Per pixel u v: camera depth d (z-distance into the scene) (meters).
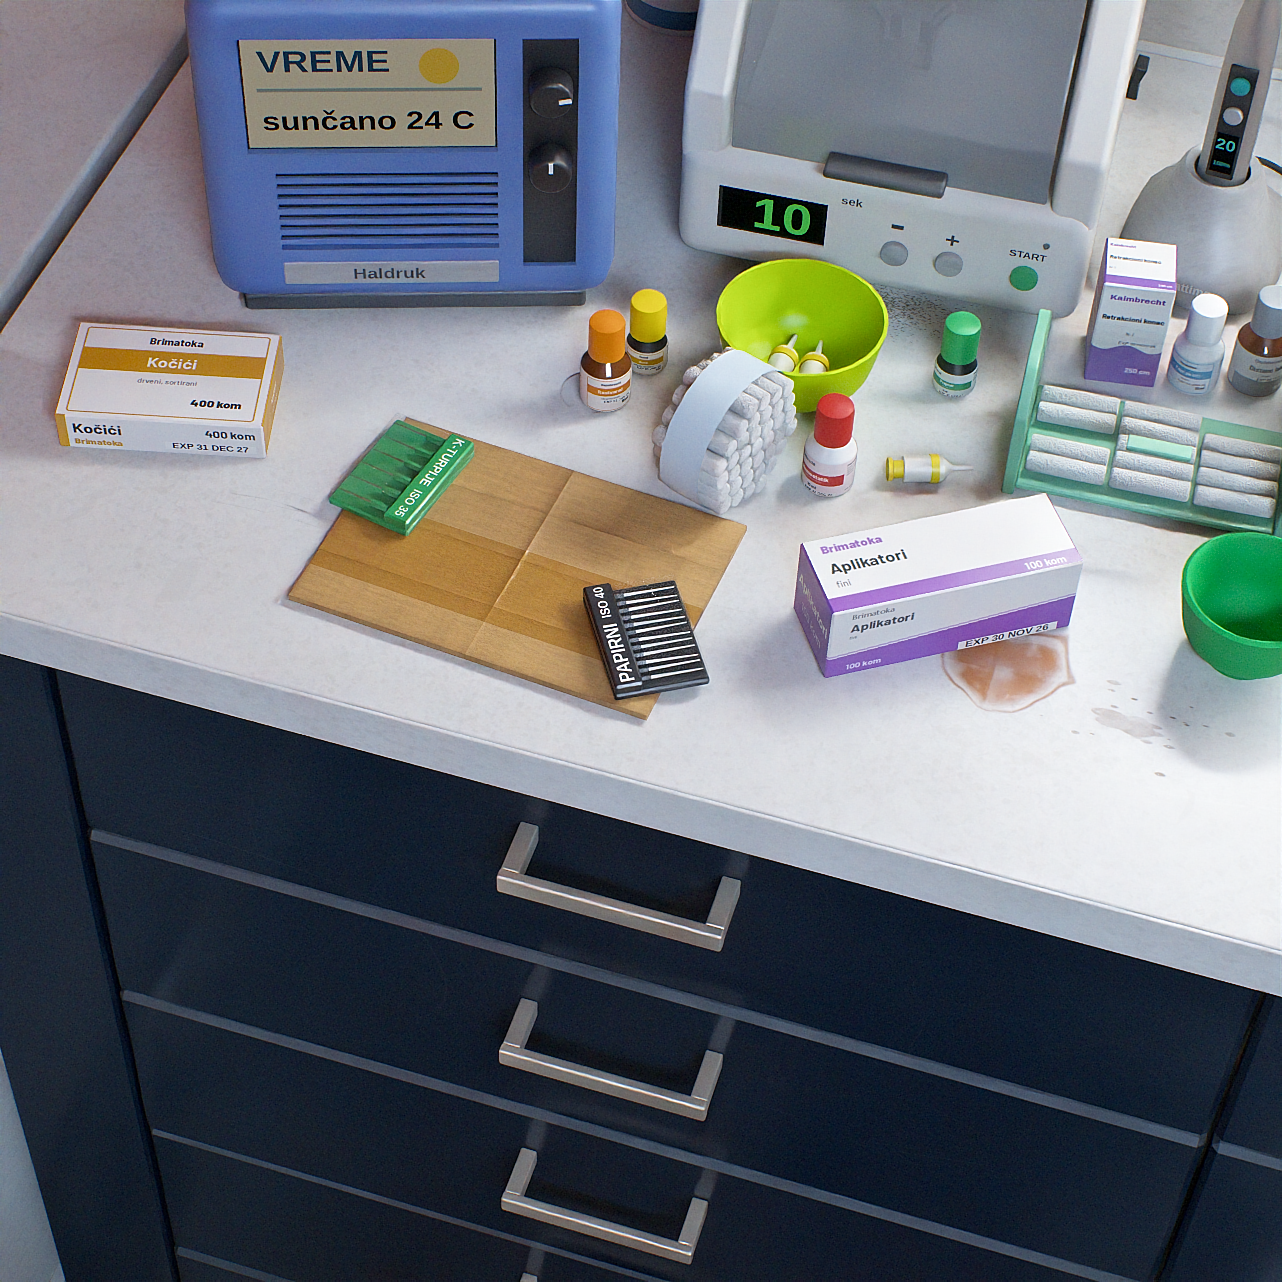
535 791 1.220
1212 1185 1.318
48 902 1.457
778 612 1.259
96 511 1.287
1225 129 1.348
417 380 1.351
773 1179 1.443
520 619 1.246
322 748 1.274
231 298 1.385
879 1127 1.370
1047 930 1.181
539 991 1.372
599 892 1.293
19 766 1.365
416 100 1.271
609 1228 1.463
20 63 1.519
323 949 1.405
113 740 1.322
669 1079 1.397
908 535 1.231
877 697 1.228
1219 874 1.170
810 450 1.293
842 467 1.292
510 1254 1.596
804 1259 1.491
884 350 1.375
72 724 1.323
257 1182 1.626
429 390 1.347
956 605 1.220
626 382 1.330
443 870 1.319
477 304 1.377
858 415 1.345
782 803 1.188
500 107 1.273
